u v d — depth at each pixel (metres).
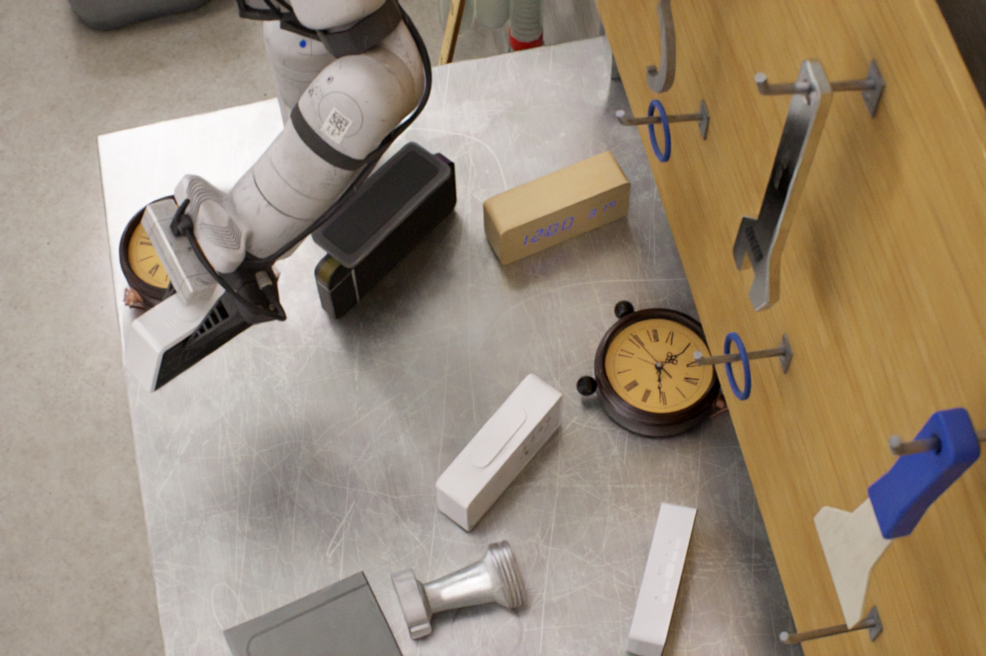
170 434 1.583
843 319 1.070
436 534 1.533
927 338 0.915
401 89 1.188
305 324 1.639
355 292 1.628
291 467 1.566
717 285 1.419
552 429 1.572
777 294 1.060
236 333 1.458
